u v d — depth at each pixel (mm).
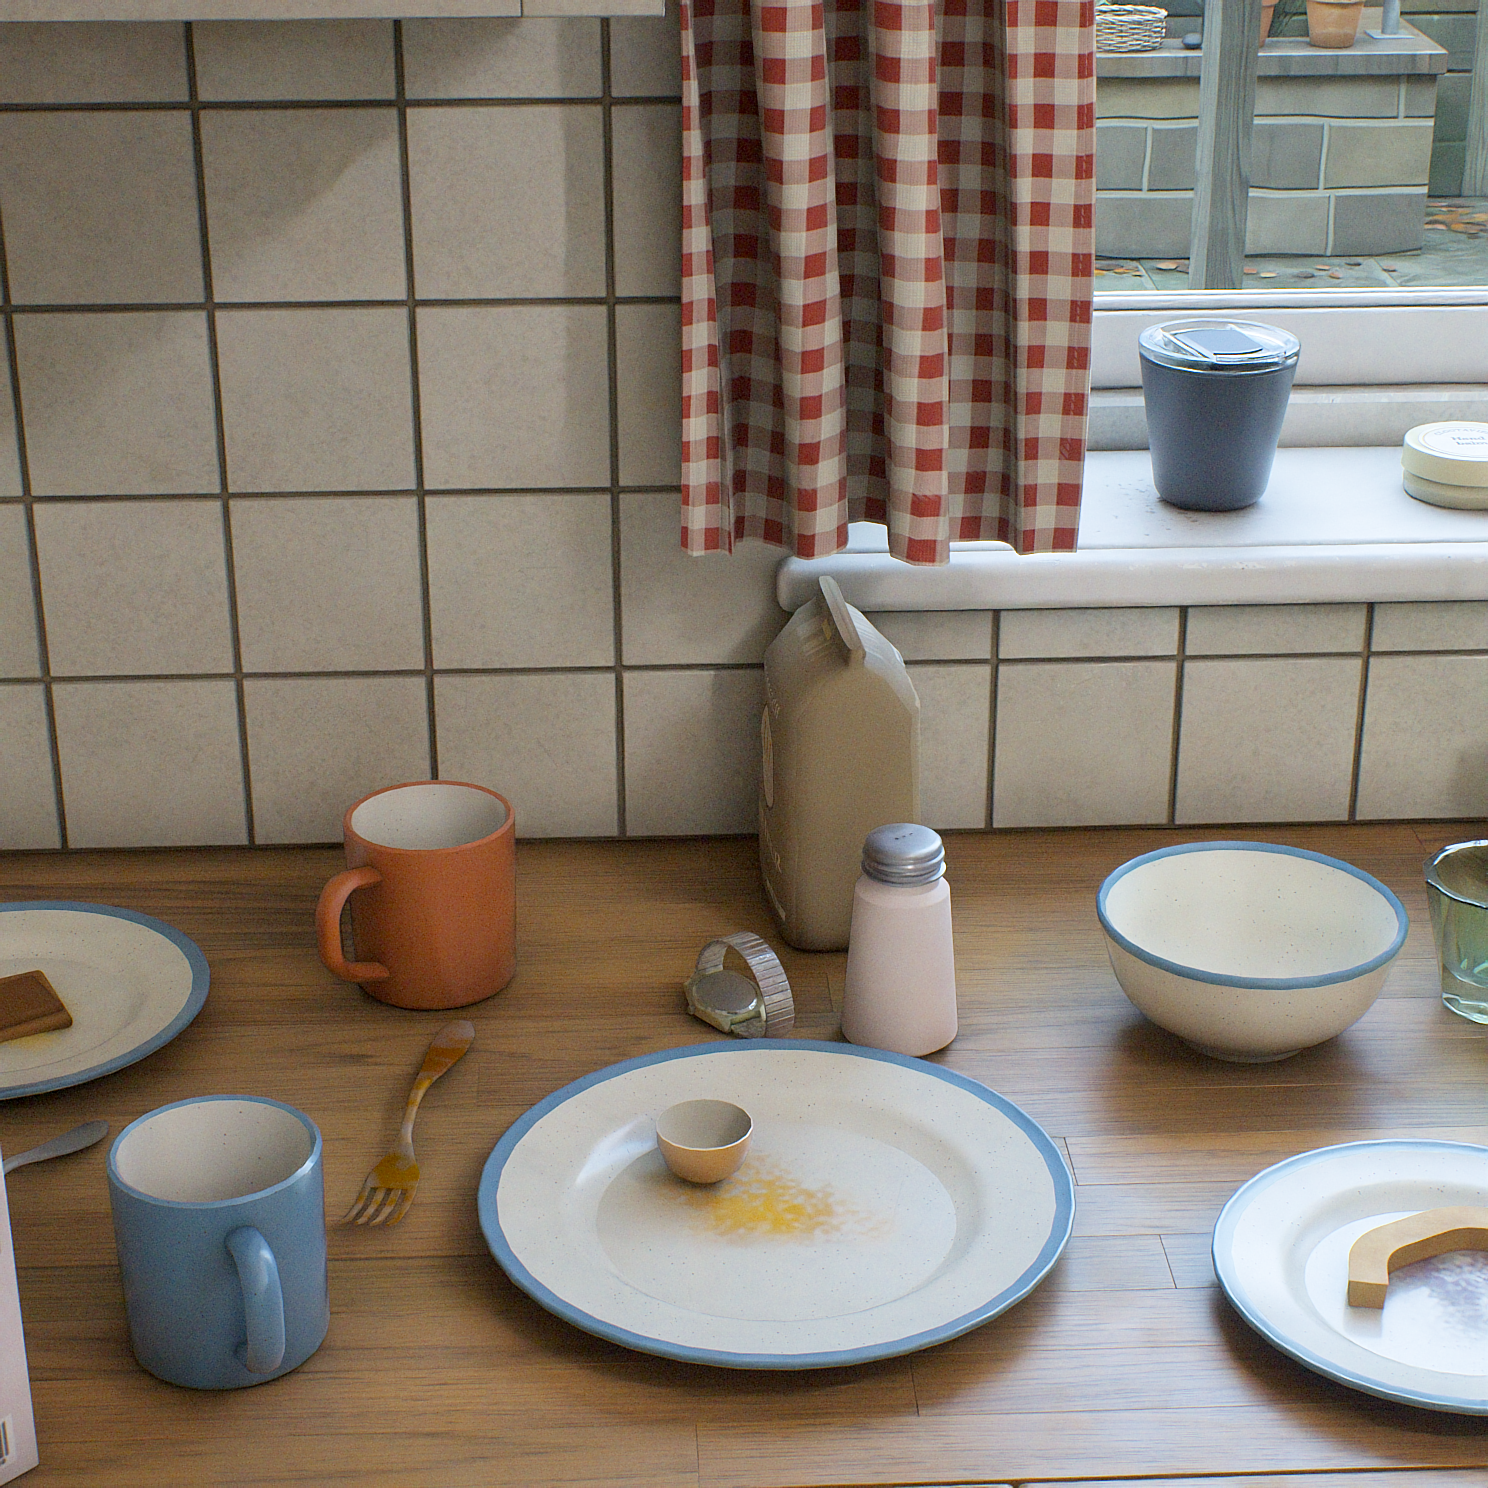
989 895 1581
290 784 1614
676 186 1491
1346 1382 1153
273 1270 1123
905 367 1444
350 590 1571
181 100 1462
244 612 1573
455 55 1459
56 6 1139
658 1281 1239
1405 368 1753
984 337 1486
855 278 1478
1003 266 1464
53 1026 1432
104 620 1571
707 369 1467
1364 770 1643
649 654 1594
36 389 1517
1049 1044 1433
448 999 1458
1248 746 1633
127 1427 1156
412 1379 1184
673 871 1608
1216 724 1627
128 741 1600
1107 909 1435
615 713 1607
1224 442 1606
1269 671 1615
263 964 1509
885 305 1441
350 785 1616
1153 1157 1338
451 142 1477
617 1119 1338
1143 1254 1266
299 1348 1184
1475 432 1672
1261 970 1476
